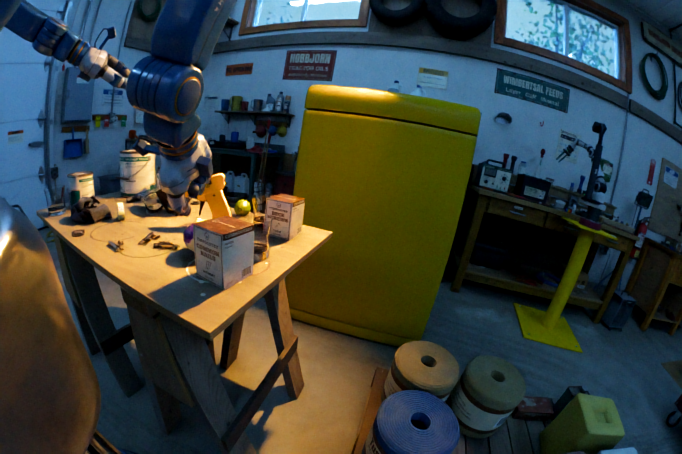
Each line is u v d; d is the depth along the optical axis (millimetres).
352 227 1257
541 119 2005
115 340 729
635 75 1430
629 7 1128
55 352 131
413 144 1091
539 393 1054
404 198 1163
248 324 1381
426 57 2188
